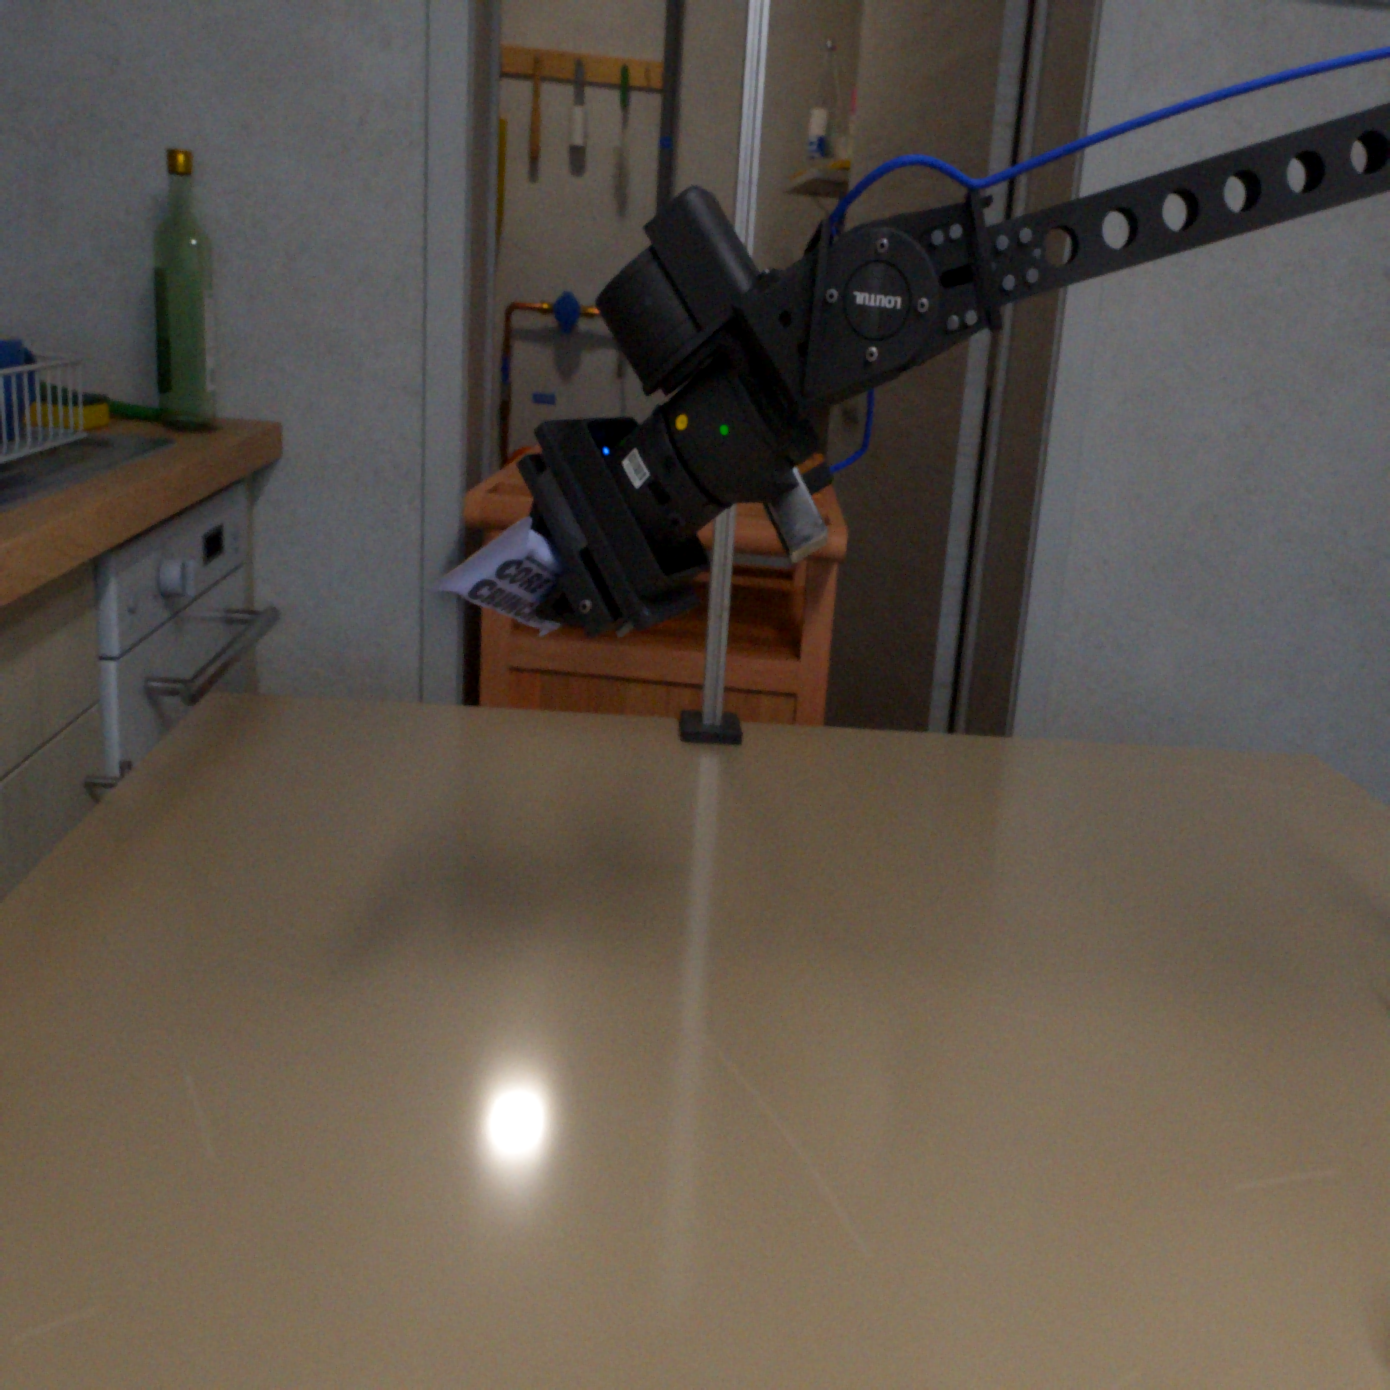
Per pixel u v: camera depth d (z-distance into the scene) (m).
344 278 1.680
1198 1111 0.738
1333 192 0.558
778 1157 0.666
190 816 0.992
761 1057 0.751
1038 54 1.881
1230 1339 0.574
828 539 1.579
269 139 1.633
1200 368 1.802
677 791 1.127
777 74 3.983
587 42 3.917
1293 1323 0.586
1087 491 1.832
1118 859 1.070
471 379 1.768
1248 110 1.724
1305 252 1.775
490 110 1.838
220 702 1.240
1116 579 1.867
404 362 1.712
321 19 1.605
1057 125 1.802
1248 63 1.709
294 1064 0.705
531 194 4.008
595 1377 0.524
